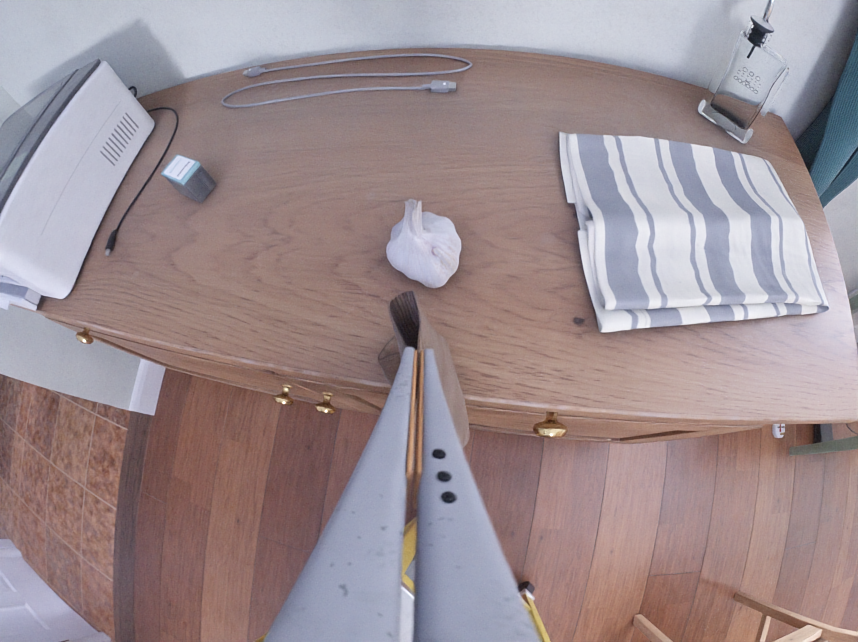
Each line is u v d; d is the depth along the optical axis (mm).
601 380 266
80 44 377
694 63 348
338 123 388
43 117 287
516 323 289
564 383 269
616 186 310
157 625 869
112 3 320
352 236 333
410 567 640
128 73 471
